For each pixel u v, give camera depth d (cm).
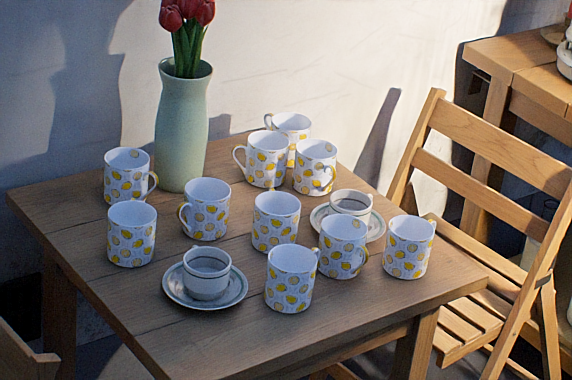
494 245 322.4
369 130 266.9
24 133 208.6
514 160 242.4
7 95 202.7
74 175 216.0
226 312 185.9
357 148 267.2
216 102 233.8
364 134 266.5
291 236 200.9
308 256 189.9
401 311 193.2
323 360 197.1
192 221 200.9
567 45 258.3
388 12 252.8
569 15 274.7
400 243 196.9
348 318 188.7
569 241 316.0
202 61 210.7
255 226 200.6
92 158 220.7
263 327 183.7
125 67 215.7
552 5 288.2
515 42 274.8
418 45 263.9
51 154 214.4
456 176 251.3
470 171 299.0
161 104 208.2
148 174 208.7
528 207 324.3
